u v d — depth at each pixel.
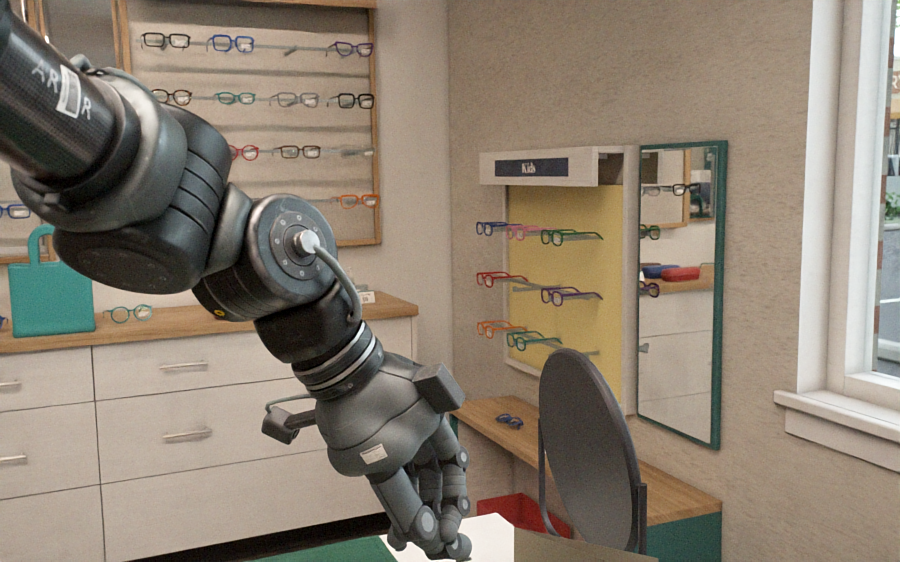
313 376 0.550
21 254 2.650
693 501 1.935
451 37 3.112
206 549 2.703
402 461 0.557
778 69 1.700
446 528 0.593
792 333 1.712
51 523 2.438
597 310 2.303
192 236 0.464
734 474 1.895
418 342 3.237
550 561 0.735
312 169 2.975
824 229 1.691
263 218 0.506
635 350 2.188
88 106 0.395
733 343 1.867
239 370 2.596
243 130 2.868
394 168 3.119
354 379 0.551
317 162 2.979
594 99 2.293
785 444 1.750
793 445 1.731
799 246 1.680
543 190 2.525
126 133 0.416
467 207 3.083
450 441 0.618
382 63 3.056
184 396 2.540
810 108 1.640
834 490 1.645
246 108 2.864
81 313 2.424
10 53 0.347
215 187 0.488
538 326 2.609
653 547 1.871
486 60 2.865
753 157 1.776
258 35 2.853
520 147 2.687
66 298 2.404
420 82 3.121
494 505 2.749
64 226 0.430
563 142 2.450
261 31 2.855
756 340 1.803
